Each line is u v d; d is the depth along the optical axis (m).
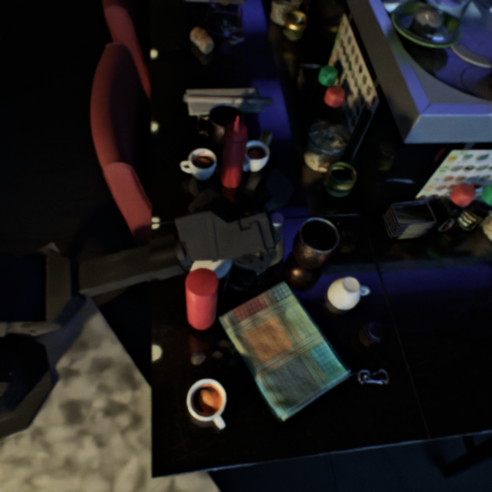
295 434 0.748
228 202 0.611
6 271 0.500
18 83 2.112
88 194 1.820
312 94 1.109
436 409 0.798
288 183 0.623
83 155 1.926
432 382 0.824
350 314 0.878
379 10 0.883
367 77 0.946
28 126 1.976
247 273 0.900
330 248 0.915
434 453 1.439
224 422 0.745
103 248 1.696
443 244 0.998
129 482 0.744
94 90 0.990
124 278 0.502
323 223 0.886
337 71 1.056
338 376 0.789
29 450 0.752
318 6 1.274
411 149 0.837
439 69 0.807
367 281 0.923
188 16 1.347
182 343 0.808
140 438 0.781
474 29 0.887
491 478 1.418
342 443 0.749
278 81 1.234
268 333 0.826
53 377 0.818
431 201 1.002
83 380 0.821
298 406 0.752
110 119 0.941
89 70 2.217
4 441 0.755
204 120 1.120
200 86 1.186
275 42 1.329
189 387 0.768
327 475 1.368
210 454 0.717
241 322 0.831
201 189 1.002
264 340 0.817
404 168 0.890
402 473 1.396
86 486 0.734
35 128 1.975
